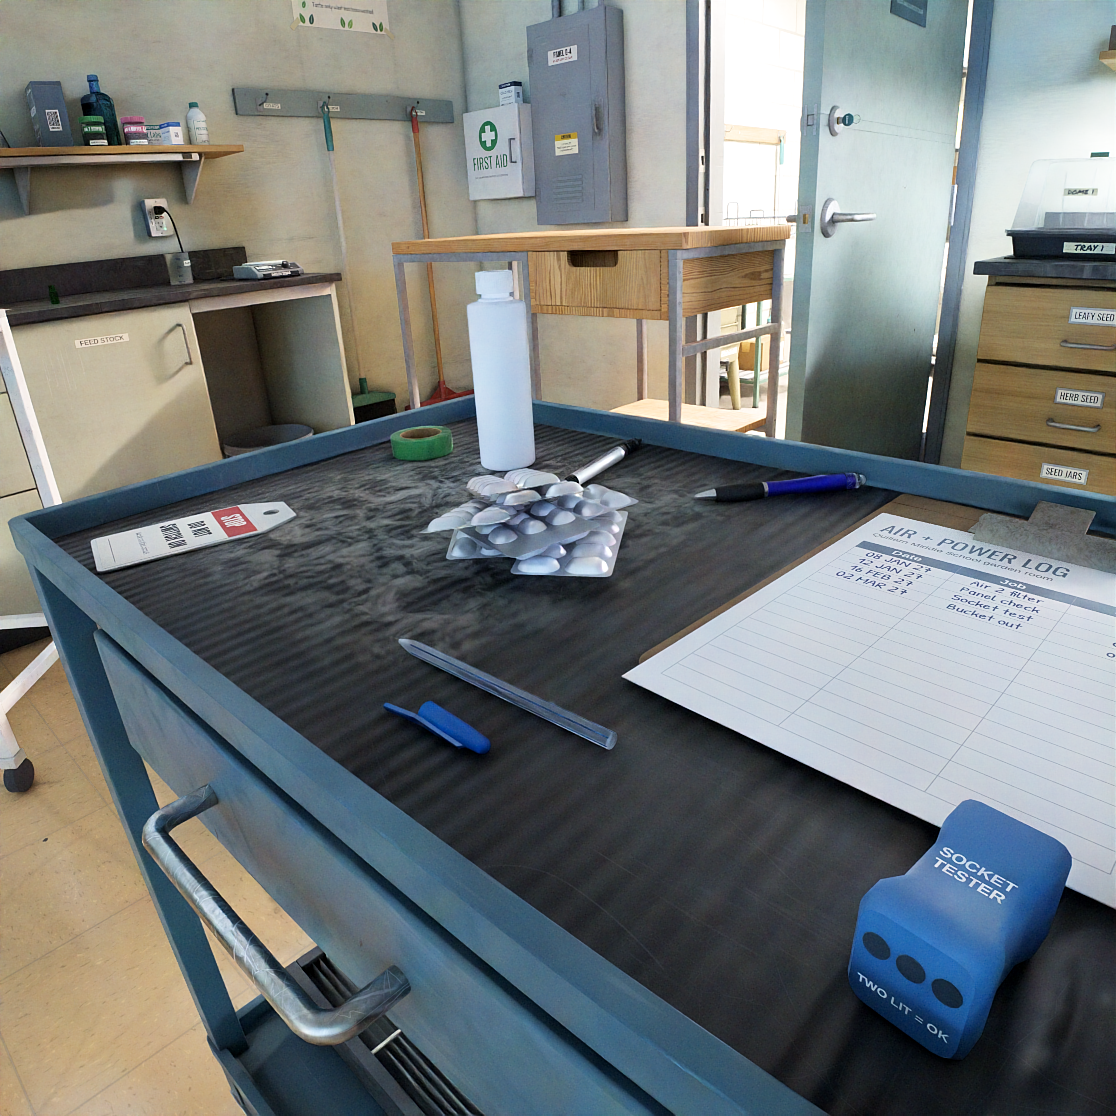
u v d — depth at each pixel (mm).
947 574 447
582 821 286
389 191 3261
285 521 594
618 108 2878
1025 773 288
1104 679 341
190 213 2698
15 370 1619
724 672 366
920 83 1912
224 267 2816
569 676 377
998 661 360
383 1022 767
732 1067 177
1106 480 1706
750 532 531
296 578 499
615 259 2125
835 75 1589
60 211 2399
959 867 207
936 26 1909
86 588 448
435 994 267
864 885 251
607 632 415
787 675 360
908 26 1790
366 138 3120
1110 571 438
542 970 209
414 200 3362
